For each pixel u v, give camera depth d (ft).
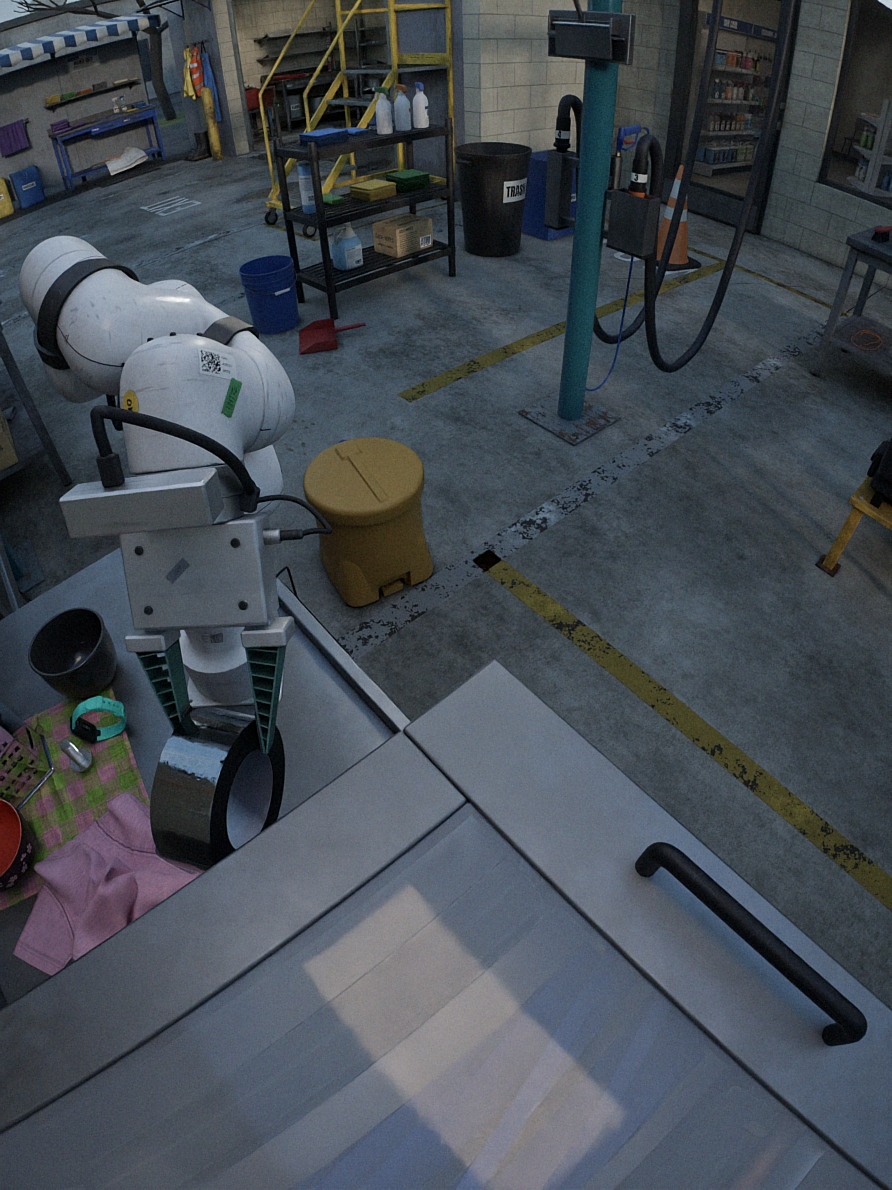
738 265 13.033
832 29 9.768
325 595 6.664
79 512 1.029
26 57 17.551
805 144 12.281
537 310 11.053
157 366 1.119
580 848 1.210
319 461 6.061
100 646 2.437
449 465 8.016
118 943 1.089
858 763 5.063
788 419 8.658
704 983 1.009
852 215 12.472
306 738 2.435
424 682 5.917
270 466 2.100
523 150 11.935
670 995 1.004
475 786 1.312
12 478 8.478
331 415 8.903
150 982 1.041
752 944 0.946
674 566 6.753
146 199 20.089
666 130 15.007
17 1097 0.858
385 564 6.172
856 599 6.333
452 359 9.851
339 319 11.072
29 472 8.538
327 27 26.876
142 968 1.058
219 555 1.286
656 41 13.341
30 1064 0.907
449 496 7.619
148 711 2.527
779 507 7.353
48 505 7.963
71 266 1.285
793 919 4.240
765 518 7.225
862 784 4.924
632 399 8.970
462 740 1.386
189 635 2.322
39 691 2.599
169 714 1.419
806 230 13.716
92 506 1.024
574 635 6.198
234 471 1.187
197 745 1.326
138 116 23.748
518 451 8.167
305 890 1.173
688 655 5.977
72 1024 0.971
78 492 1.035
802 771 5.076
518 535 7.137
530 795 1.293
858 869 4.423
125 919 1.871
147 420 1.009
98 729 2.444
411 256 11.483
